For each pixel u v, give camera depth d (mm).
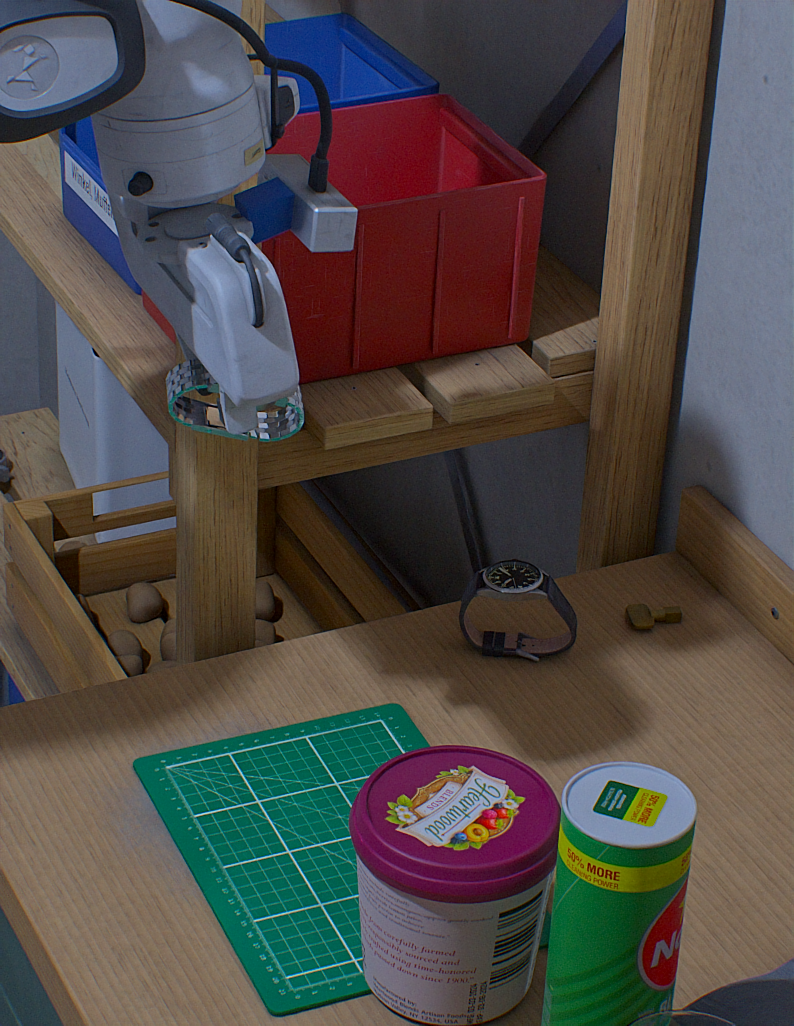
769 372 1717
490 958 1393
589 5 1837
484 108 2015
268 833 1552
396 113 1850
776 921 1509
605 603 1780
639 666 1719
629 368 1790
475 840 1378
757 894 1529
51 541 2181
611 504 1844
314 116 1823
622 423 1811
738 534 1767
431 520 2259
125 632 2161
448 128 1853
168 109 1361
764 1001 1414
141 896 1504
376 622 1750
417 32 2096
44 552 2121
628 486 1843
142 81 1352
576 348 1812
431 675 1701
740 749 1647
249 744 1625
